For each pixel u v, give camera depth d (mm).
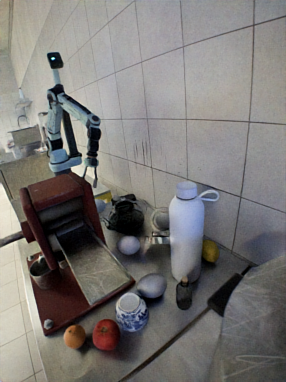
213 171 560
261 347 160
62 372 348
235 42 374
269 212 455
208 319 420
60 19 1050
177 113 594
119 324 426
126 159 977
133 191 1037
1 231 2384
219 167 537
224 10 361
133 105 767
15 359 1006
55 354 382
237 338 175
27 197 440
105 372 345
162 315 446
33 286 548
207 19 399
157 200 871
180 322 425
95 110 1079
